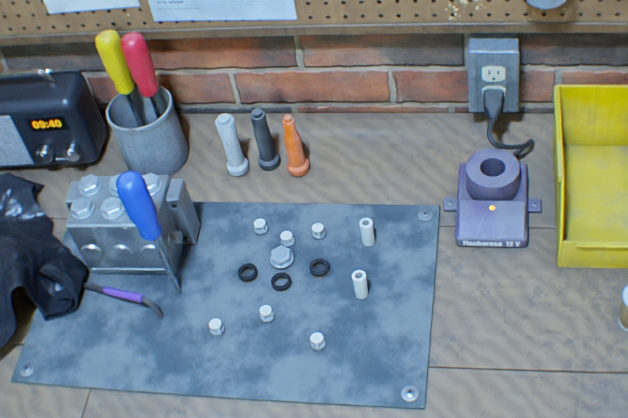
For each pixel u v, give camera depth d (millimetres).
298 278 1299
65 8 1380
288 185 1421
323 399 1169
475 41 1331
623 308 1153
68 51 1489
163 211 1278
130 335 1274
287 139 1375
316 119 1506
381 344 1210
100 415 1202
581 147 1383
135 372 1234
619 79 1376
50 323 1307
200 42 1438
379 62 1420
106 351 1262
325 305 1263
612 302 1205
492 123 1327
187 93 1528
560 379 1144
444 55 1391
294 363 1210
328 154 1451
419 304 1243
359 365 1195
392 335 1217
